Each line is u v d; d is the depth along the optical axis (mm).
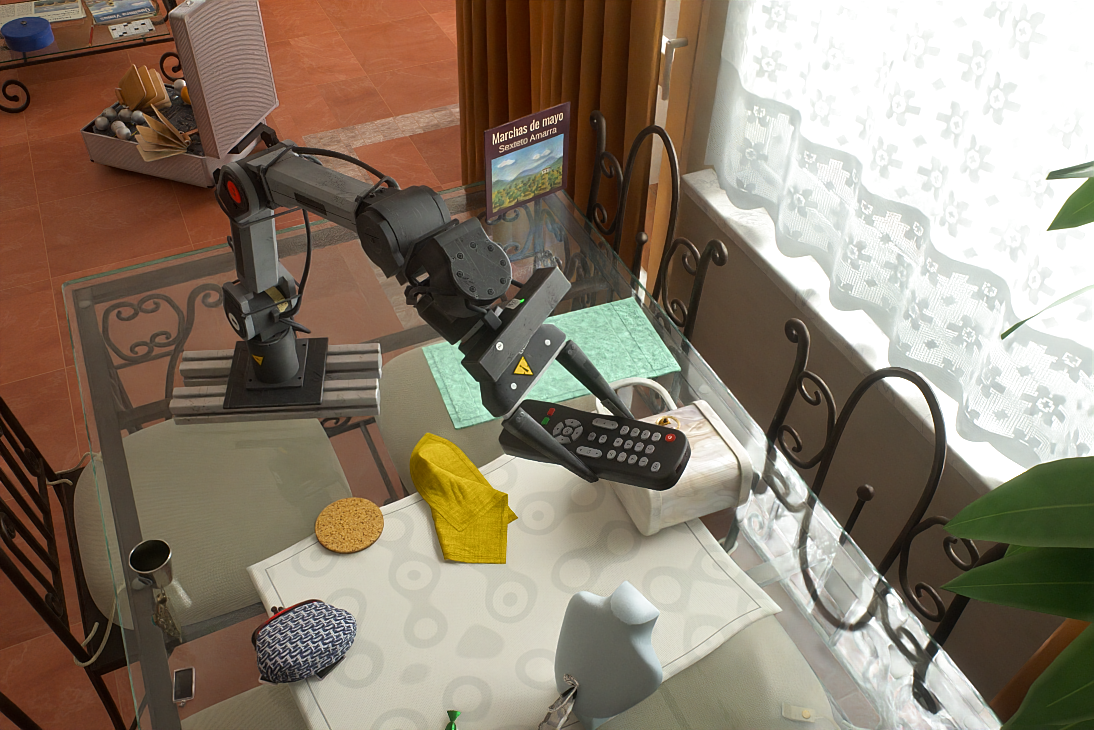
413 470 1333
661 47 1880
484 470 1349
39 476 1611
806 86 1574
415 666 1137
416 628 1173
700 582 1228
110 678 1911
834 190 1738
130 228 2950
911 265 1464
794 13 1529
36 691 1889
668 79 1960
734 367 2092
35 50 3368
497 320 846
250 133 3086
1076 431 1234
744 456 1242
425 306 885
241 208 1078
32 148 3250
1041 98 1277
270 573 1222
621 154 2050
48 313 2668
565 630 1079
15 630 1981
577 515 1299
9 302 2696
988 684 1615
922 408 1483
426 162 3247
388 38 3878
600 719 1082
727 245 1973
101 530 1546
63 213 2996
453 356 1506
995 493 779
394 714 1095
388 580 1220
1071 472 718
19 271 2793
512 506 1307
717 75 1829
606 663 1037
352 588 1210
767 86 1767
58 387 2469
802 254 1690
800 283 1691
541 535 1274
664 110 3001
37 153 3230
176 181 3133
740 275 1961
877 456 1714
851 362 1589
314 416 1407
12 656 1940
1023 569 722
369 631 1168
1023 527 732
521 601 1203
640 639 1020
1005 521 751
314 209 975
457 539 1261
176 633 1126
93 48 3760
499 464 1358
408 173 3198
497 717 1095
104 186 3104
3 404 1539
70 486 1700
